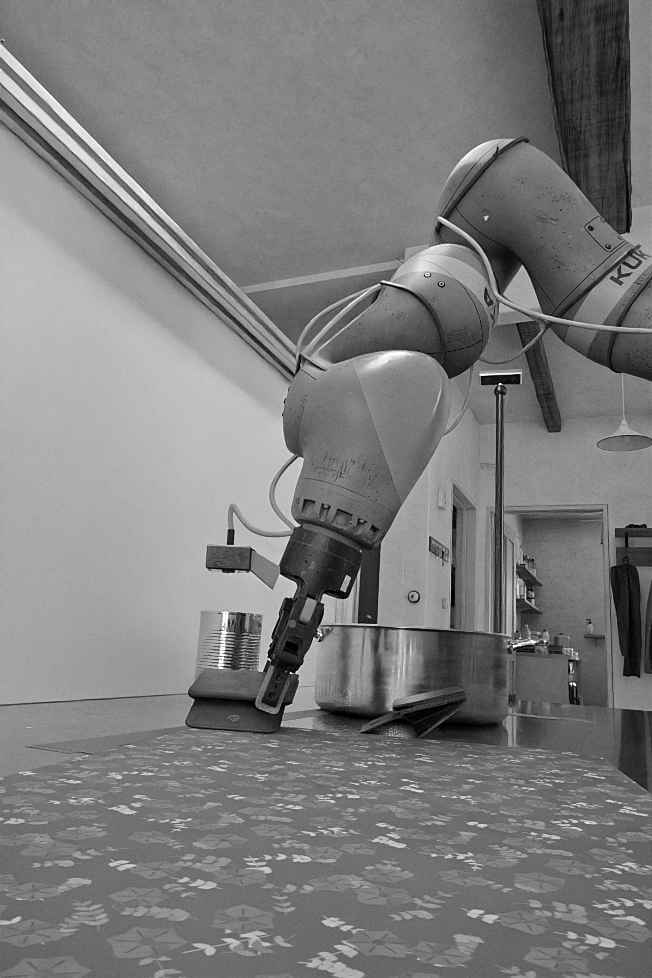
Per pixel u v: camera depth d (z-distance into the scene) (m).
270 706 0.600
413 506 4.149
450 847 0.266
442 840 0.275
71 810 0.285
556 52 2.507
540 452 5.523
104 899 0.191
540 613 7.810
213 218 3.834
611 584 4.999
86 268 0.811
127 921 0.177
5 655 0.687
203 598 1.027
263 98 3.013
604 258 0.795
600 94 2.672
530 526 8.211
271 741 0.529
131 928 0.173
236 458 1.130
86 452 0.803
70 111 3.175
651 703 4.817
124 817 0.279
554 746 0.633
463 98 2.926
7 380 0.698
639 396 4.956
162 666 0.928
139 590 0.887
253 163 3.399
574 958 0.172
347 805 0.327
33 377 0.731
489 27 2.607
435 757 0.500
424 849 0.261
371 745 0.543
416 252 3.913
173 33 2.743
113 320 0.853
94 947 0.161
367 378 0.644
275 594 1.250
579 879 0.236
